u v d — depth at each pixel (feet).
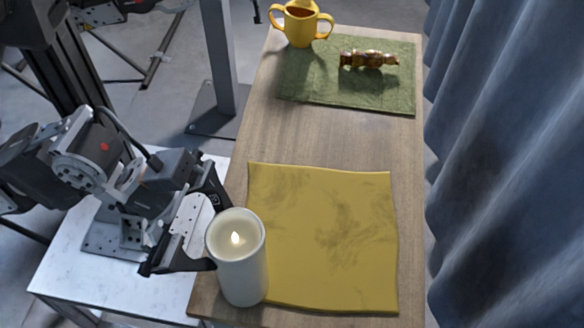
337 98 3.001
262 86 3.077
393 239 2.414
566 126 2.210
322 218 2.487
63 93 2.244
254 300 2.146
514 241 2.796
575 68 2.485
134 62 6.442
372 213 2.507
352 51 3.082
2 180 1.673
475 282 3.370
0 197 1.672
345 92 3.034
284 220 2.477
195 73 6.764
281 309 2.197
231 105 6.049
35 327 4.581
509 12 3.614
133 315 3.242
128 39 7.202
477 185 3.743
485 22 3.896
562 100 2.575
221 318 2.168
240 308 2.197
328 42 3.330
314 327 2.149
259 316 2.176
